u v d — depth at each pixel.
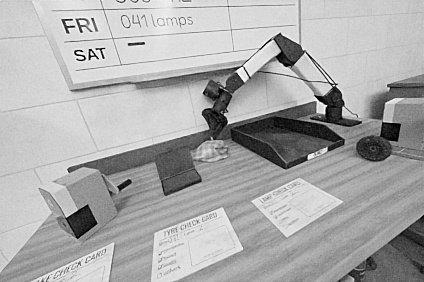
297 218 0.305
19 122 0.531
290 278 0.221
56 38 0.505
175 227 0.334
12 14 0.474
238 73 0.638
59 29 0.503
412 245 1.030
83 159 0.619
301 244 0.261
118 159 0.635
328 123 0.721
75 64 0.535
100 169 0.620
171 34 0.616
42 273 0.290
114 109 0.619
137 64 0.598
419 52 1.274
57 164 0.593
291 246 0.261
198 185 0.466
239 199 0.383
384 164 0.414
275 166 0.491
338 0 0.883
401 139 0.463
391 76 1.211
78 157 0.611
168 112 0.693
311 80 0.662
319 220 0.296
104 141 0.631
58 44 0.510
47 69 0.527
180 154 0.539
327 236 0.266
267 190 0.396
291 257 0.246
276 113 0.864
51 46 0.506
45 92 0.538
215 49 0.687
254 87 0.815
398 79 1.252
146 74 0.616
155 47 0.607
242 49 0.730
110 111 0.616
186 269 0.253
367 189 0.346
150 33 0.591
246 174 0.477
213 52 0.687
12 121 0.525
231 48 0.711
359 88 1.109
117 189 0.367
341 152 0.503
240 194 0.399
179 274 0.248
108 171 0.632
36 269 0.300
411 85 0.929
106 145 0.636
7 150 0.536
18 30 0.485
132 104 0.637
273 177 0.441
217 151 0.615
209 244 0.286
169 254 0.281
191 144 0.730
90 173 0.358
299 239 0.269
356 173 0.400
